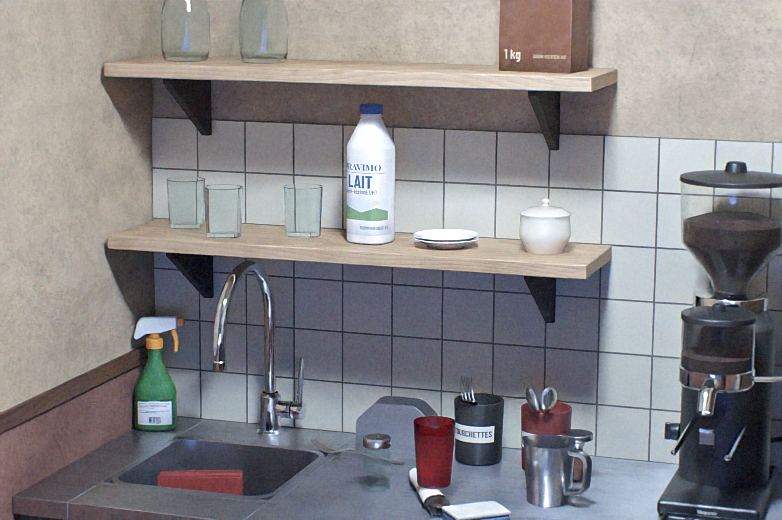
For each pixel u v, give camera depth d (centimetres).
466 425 329.0
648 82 322.6
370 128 325.0
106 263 339.7
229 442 344.2
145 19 349.0
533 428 323.5
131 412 353.4
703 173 306.3
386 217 327.5
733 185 297.0
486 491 314.9
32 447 316.7
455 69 318.5
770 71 315.6
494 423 329.1
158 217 356.8
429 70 315.7
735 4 315.6
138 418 351.4
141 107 349.7
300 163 345.3
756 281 321.6
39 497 310.0
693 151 321.3
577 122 327.9
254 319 353.9
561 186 329.9
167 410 351.0
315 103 343.3
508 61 315.1
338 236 336.7
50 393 320.7
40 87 312.0
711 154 320.4
